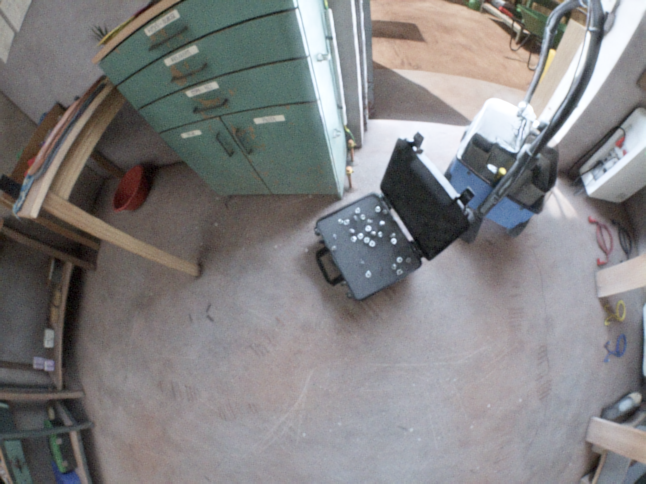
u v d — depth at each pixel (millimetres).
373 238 798
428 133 1091
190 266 872
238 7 260
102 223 438
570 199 838
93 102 313
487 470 438
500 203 692
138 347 821
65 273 863
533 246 793
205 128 583
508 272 776
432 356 707
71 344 840
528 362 611
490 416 556
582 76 203
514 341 663
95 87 311
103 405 657
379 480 512
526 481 337
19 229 551
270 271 912
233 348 800
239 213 1039
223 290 902
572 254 734
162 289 937
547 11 1185
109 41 250
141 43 274
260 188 924
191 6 234
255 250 956
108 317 905
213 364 776
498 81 1262
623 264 471
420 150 595
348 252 790
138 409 671
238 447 613
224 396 716
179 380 748
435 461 517
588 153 697
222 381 744
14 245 499
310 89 462
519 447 448
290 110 527
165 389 728
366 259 773
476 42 1566
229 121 561
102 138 936
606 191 658
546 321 658
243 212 1038
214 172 819
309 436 630
